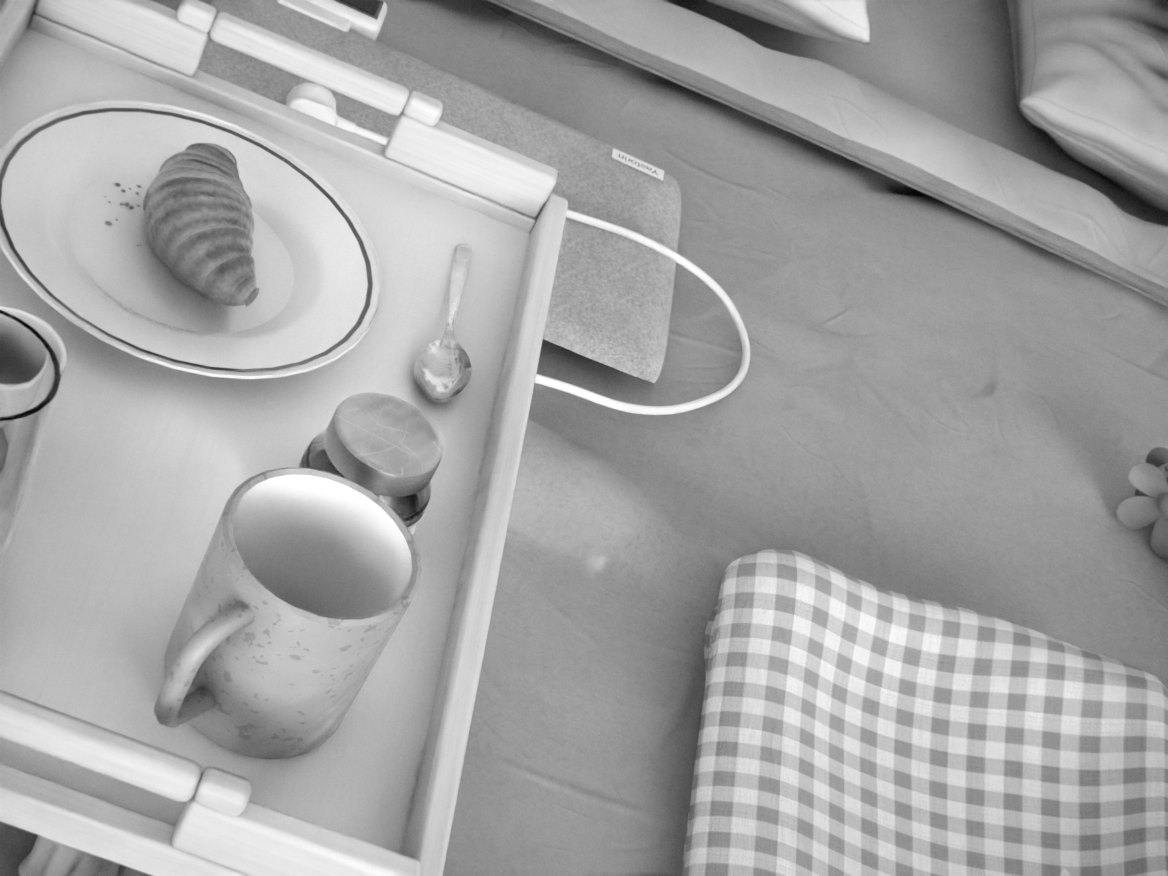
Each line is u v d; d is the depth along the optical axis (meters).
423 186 1.225
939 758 1.377
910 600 1.450
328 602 0.936
